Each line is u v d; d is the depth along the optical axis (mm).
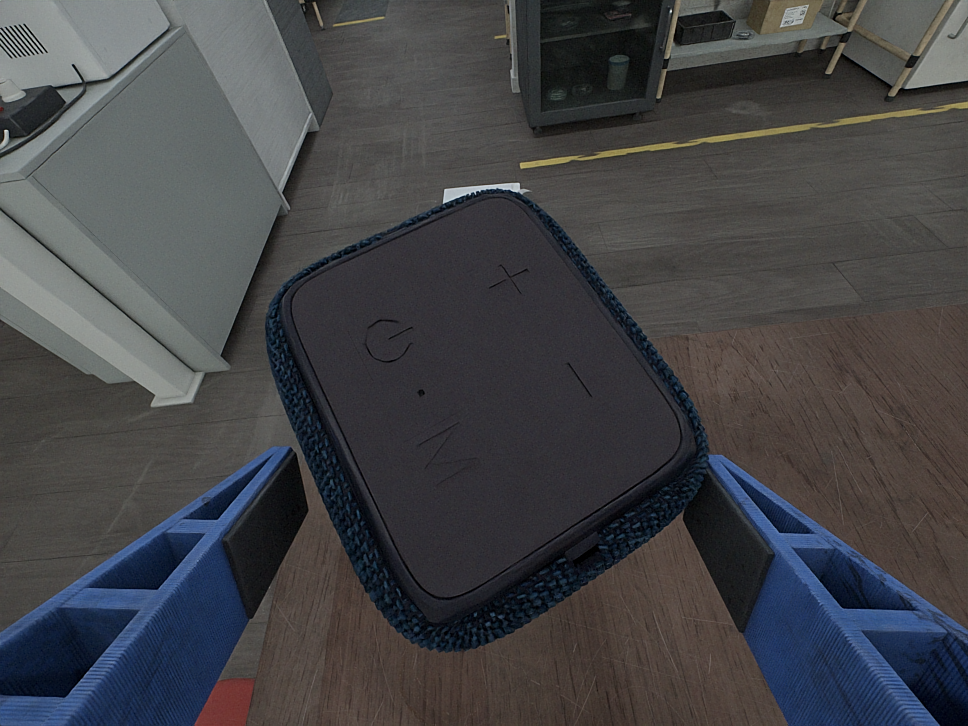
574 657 269
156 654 55
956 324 381
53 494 1222
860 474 315
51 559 1108
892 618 55
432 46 3051
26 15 1002
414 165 2090
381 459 74
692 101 2158
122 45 1170
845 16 2178
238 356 1461
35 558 1114
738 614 73
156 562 67
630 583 290
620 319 88
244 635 953
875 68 2061
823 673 56
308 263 1724
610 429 76
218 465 1217
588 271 92
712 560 82
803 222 1542
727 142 1903
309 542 330
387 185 2008
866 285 1340
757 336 397
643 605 281
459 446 74
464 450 74
